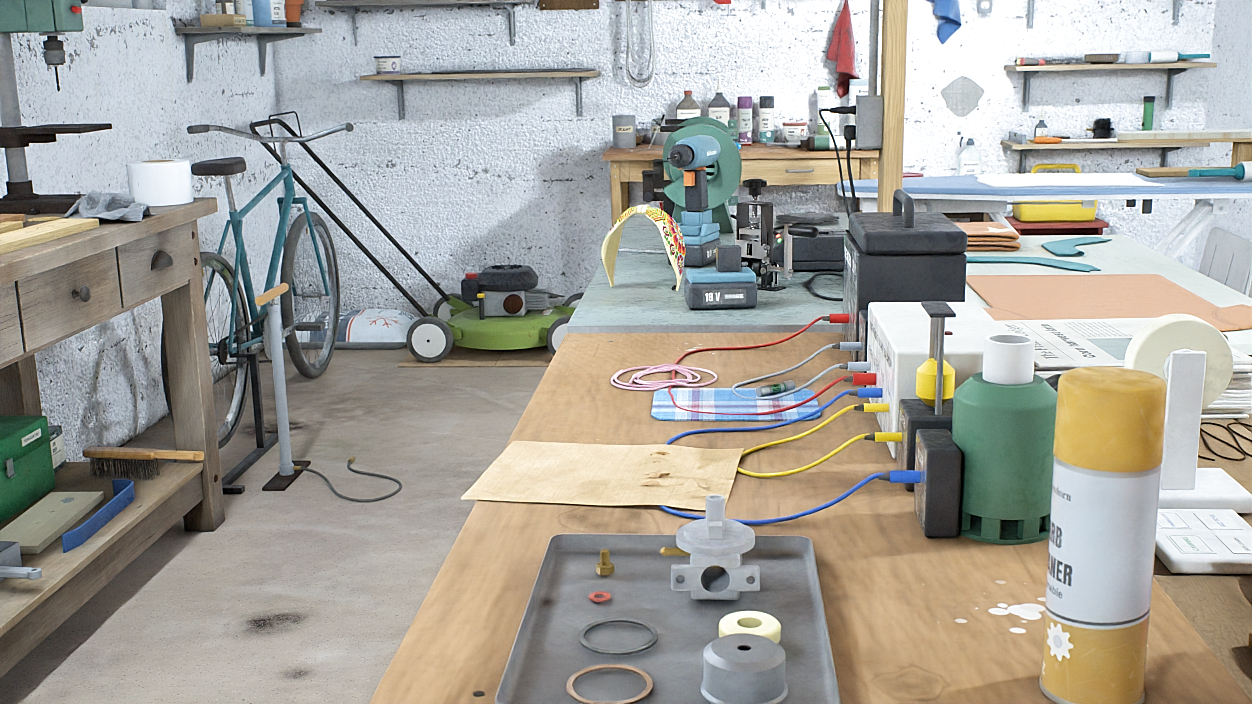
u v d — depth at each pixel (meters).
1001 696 0.871
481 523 1.201
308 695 2.683
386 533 3.562
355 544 3.488
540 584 1.045
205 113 5.110
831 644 0.949
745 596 1.029
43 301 2.669
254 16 5.332
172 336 3.476
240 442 4.409
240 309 4.408
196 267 3.479
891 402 1.364
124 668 2.816
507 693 0.877
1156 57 5.391
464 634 0.977
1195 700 0.861
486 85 5.848
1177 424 1.408
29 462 3.243
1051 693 0.865
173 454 3.388
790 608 1.006
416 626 0.992
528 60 5.806
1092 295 2.467
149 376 4.601
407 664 0.931
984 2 5.563
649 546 1.120
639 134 5.811
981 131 5.740
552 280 6.033
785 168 5.270
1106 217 5.781
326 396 4.966
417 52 5.829
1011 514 1.123
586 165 5.901
